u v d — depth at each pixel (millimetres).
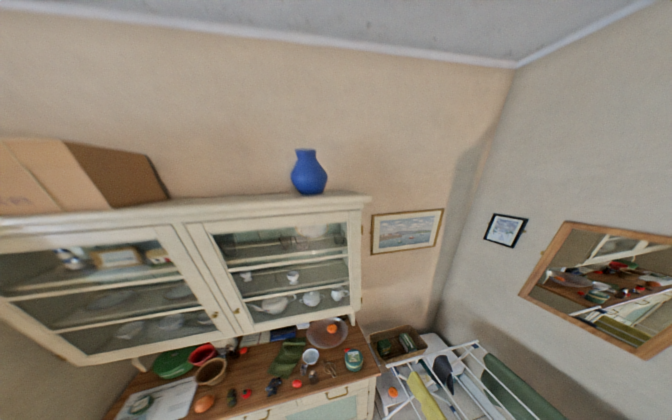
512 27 583
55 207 431
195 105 605
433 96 763
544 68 705
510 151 862
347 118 727
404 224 1050
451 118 825
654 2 488
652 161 531
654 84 508
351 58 641
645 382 615
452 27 573
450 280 1382
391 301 1382
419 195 983
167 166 666
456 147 899
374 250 1092
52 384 645
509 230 925
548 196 762
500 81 797
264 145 705
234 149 689
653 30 496
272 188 788
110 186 470
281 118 677
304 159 595
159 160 652
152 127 606
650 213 549
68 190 423
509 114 839
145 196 579
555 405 877
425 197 998
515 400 765
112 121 578
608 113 587
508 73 789
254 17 511
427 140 847
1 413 536
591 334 716
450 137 867
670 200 517
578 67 627
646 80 518
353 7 493
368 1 477
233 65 581
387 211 984
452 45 655
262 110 652
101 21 484
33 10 453
